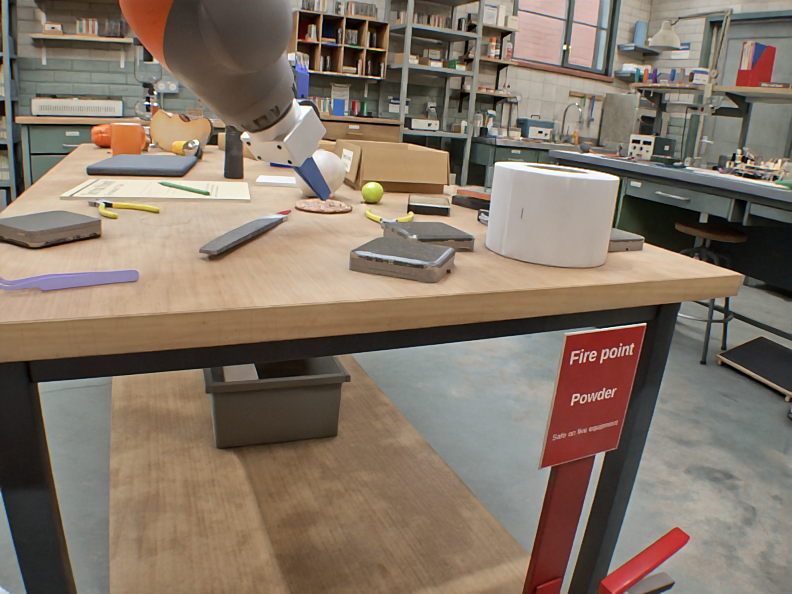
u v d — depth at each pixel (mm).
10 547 1131
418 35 4089
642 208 2710
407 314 505
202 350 492
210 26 482
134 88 3517
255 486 1141
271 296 472
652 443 1815
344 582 915
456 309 526
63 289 443
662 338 750
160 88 3546
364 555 981
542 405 2032
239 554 952
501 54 4540
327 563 954
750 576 1229
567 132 4958
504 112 4720
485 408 1982
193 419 1363
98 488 1370
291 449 1284
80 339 393
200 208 830
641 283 625
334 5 3707
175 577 882
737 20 4305
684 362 2517
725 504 1504
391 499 1142
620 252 769
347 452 1294
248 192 971
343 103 3596
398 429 1410
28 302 408
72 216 621
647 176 2472
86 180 1035
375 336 563
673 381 2306
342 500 1126
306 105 675
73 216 622
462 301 526
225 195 923
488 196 999
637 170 2480
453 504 1141
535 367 2353
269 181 1114
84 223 595
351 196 1055
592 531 862
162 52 521
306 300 470
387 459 1280
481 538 1047
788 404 2148
